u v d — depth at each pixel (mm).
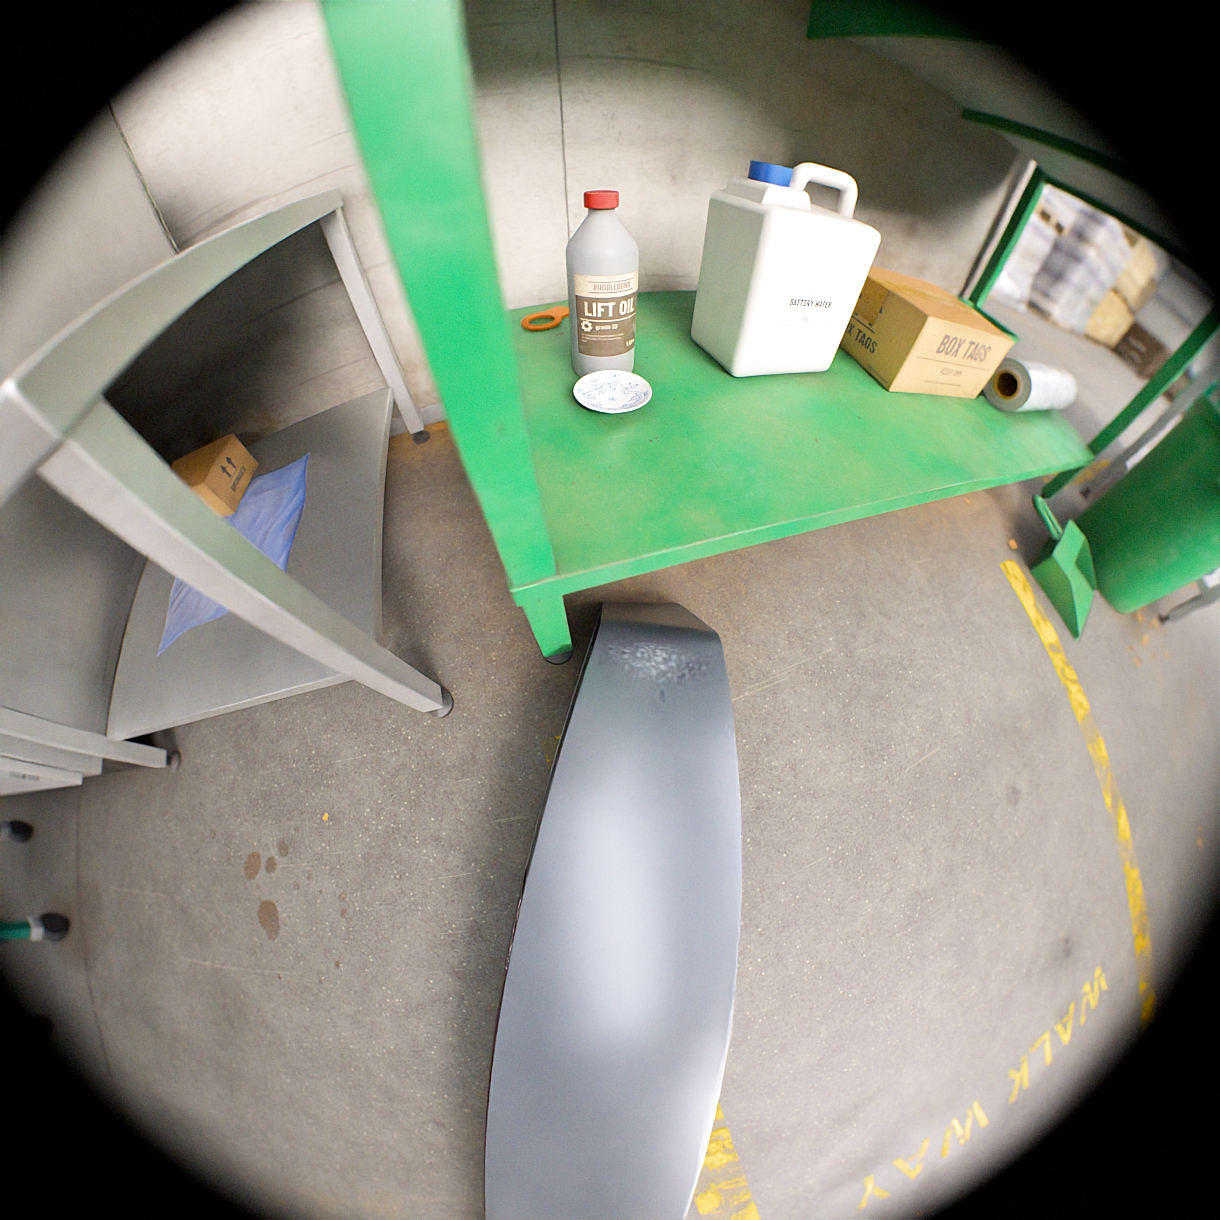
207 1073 184
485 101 259
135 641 372
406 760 452
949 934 298
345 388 603
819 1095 219
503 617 540
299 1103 200
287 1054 239
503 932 357
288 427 563
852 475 362
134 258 128
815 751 441
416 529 617
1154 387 246
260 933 325
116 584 408
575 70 238
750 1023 288
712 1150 196
